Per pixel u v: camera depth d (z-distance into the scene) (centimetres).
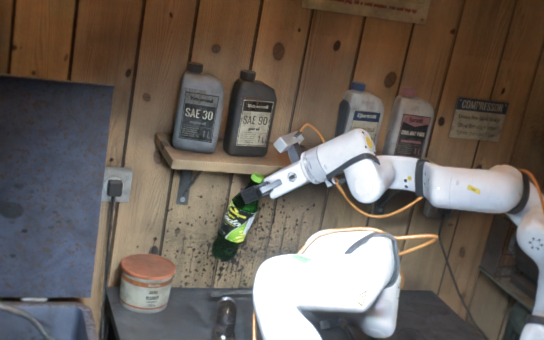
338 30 207.9
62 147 186.8
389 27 212.3
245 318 204.7
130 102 198.2
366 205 229.0
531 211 159.8
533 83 233.3
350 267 113.4
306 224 224.8
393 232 235.4
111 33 189.4
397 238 124.3
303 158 170.4
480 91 228.2
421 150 210.8
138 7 189.4
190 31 195.4
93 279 209.4
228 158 190.9
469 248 246.7
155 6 190.6
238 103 188.5
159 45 194.1
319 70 210.1
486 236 247.2
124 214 206.1
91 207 192.8
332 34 207.8
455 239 243.7
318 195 222.8
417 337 211.7
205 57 198.8
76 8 186.4
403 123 207.0
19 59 184.7
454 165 234.0
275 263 118.4
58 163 187.4
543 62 231.9
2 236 187.4
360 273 113.0
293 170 169.4
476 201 156.2
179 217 211.3
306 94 211.2
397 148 209.0
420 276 243.9
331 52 209.4
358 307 113.6
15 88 179.9
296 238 225.3
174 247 213.8
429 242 135.8
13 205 186.4
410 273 242.3
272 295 114.0
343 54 210.7
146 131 200.4
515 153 239.8
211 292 202.8
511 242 230.9
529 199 163.3
